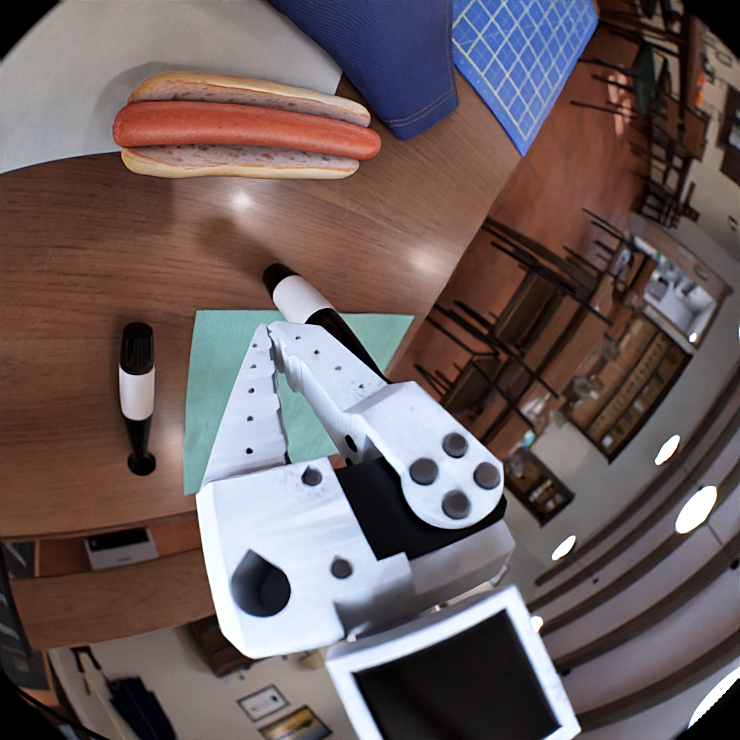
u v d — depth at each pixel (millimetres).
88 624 190
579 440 4786
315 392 99
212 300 185
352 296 262
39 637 122
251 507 60
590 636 1899
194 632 1906
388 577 53
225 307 195
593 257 3419
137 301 151
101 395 165
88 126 74
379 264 256
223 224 158
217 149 110
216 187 141
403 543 61
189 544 1885
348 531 59
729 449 1939
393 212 227
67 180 83
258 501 61
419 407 76
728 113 813
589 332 1019
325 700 1979
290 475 66
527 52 163
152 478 243
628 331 3814
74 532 258
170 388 204
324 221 198
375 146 139
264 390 90
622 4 628
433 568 58
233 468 72
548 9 126
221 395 240
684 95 646
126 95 76
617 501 4205
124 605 244
